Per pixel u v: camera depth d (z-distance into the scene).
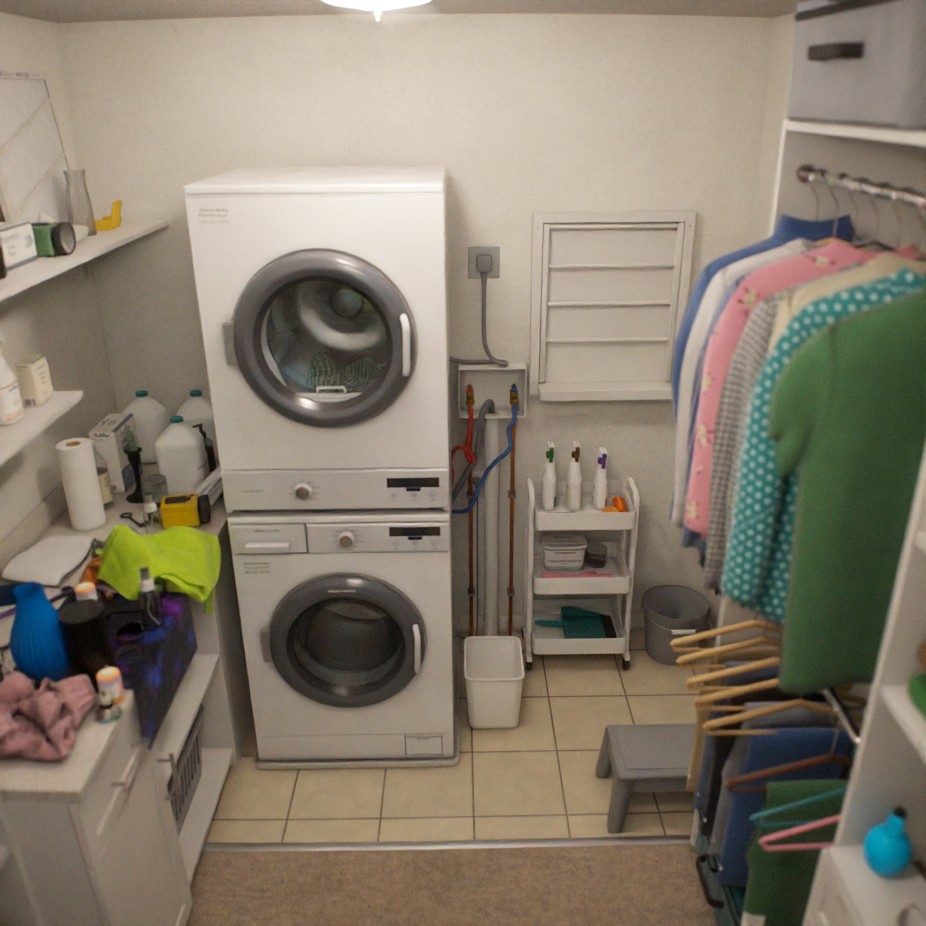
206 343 2.432
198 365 3.300
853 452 1.337
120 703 1.944
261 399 2.465
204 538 2.620
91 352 3.126
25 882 1.766
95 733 1.849
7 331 2.526
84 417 3.061
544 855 2.669
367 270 2.326
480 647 3.361
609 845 2.704
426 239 2.332
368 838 2.733
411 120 2.972
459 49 2.887
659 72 2.928
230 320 2.408
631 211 3.082
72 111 2.931
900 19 1.307
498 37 2.875
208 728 2.970
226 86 2.915
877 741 1.423
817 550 1.401
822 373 1.297
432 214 2.306
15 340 2.574
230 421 2.526
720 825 2.186
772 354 1.374
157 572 2.350
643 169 3.052
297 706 2.939
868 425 1.322
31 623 1.922
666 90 2.951
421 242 2.334
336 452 2.572
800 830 1.627
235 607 3.039
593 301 3.226
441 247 2.341
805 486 1.369
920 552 1.280
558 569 3.503
